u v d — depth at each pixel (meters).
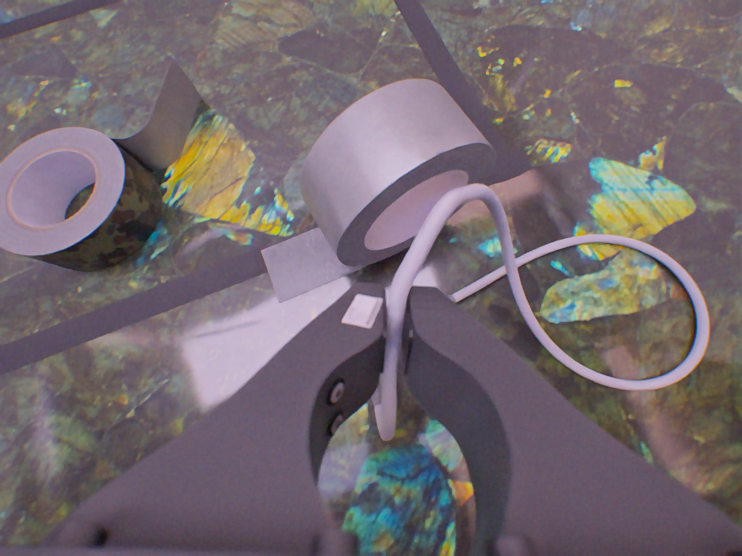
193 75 0.252
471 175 0.156
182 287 0.204
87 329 0.199
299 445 0.050
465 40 0.250
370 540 0.163
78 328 0.200
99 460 0.179
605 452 0.052
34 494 0.176
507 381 0.064
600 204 0.208
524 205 0.210
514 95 0.234
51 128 0.244
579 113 0.228
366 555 0.162
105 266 0.208
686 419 0.172
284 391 0.059
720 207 0.204
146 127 0.200
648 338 0.184
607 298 0.191
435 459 0.172
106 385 0.190
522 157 0.220
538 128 0.226
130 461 0.178
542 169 0.217
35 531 0.171
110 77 0.255
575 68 0.238
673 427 0.171
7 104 0.252
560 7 0.255
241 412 0.055
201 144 0.234
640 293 0.191
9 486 0.177
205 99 0.245
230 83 0.248
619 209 0.207
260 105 0.241
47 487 0.176
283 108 0.240
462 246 0.204
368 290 0.090
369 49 0.252
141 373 0.191
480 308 0.193
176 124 0.224
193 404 0.185
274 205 0.218
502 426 0.056
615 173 0.214
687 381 0.177
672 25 0.246
